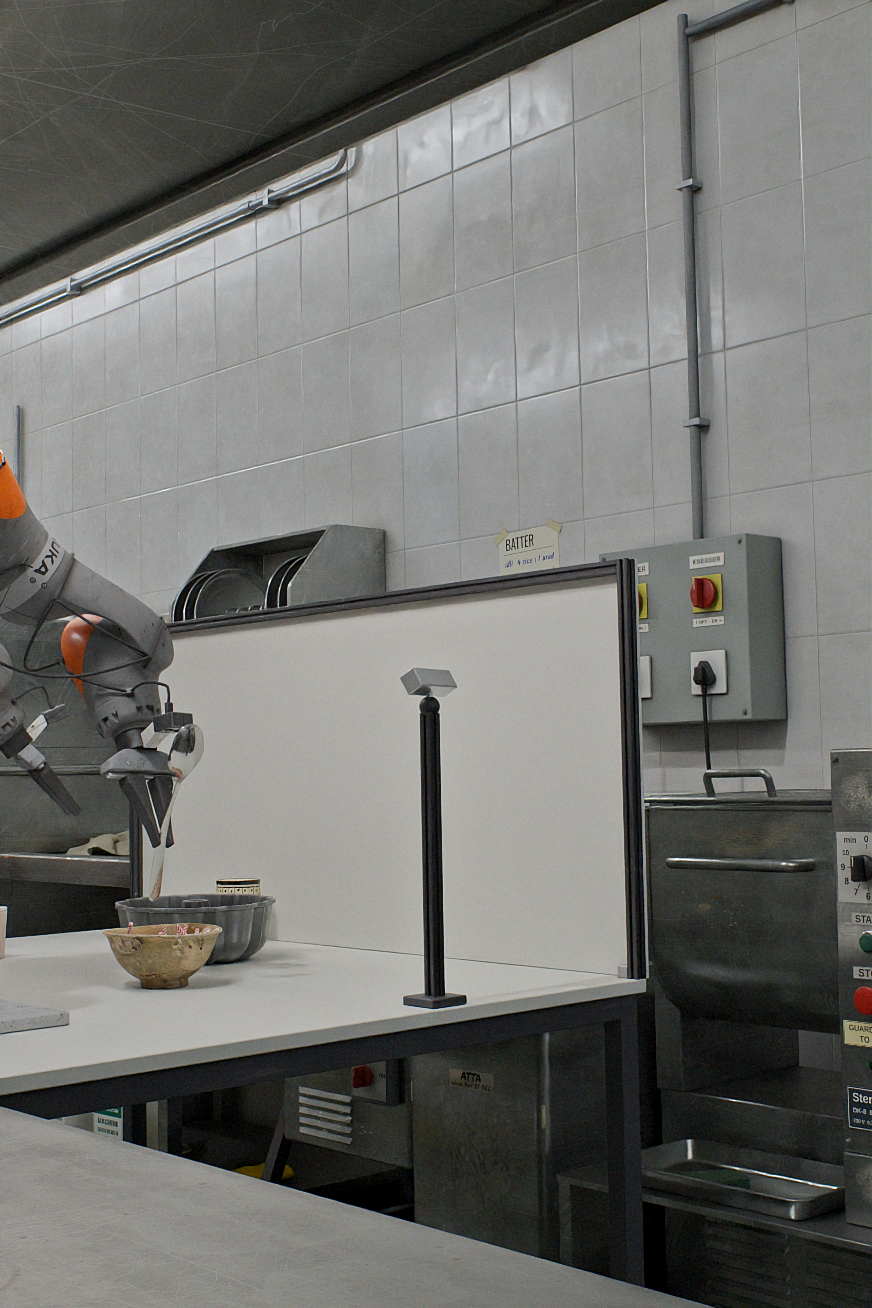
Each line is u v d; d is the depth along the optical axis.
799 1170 2.593
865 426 3.125
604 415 3.614
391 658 2.818
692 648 3.261
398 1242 0.683
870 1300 2.541
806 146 3.247
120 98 0.365
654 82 3.542
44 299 5.392
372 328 4.208
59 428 5.358
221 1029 1.980
